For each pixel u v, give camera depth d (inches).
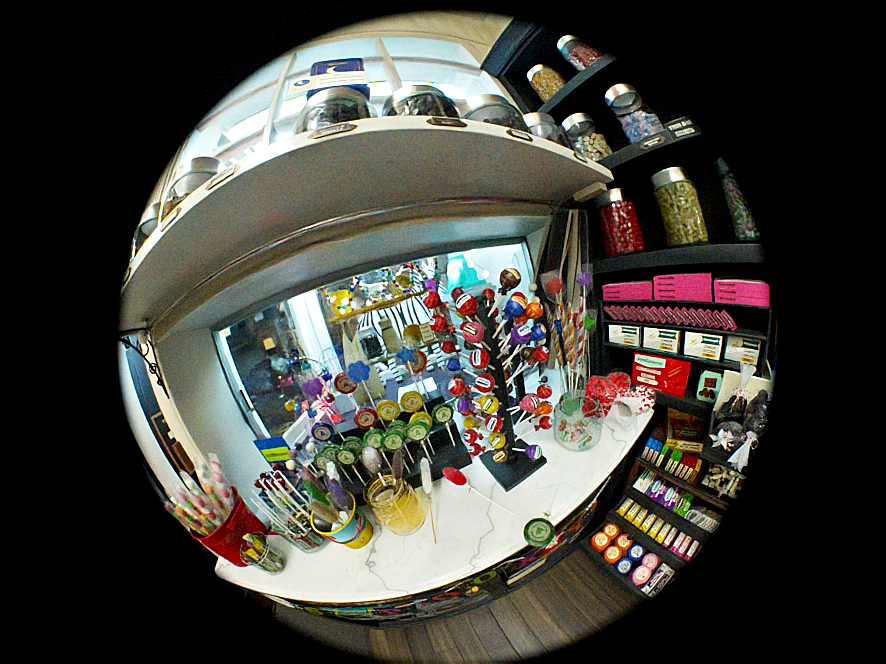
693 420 12.27
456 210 14.84
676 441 11.90
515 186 13.61
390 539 10.89
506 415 14.64
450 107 7.33
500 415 14.81
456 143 7.53
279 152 4.13
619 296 17.26
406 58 8.75
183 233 3.33
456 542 10.08
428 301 11.31
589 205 18.62
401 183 10.34
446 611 14.76
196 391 10.84
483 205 15.56
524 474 14.23
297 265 14.50
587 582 13.25
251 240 8.57
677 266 13.98
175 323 7.06
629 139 7.81
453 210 14.76
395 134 5.97
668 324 12.19
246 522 7.44
